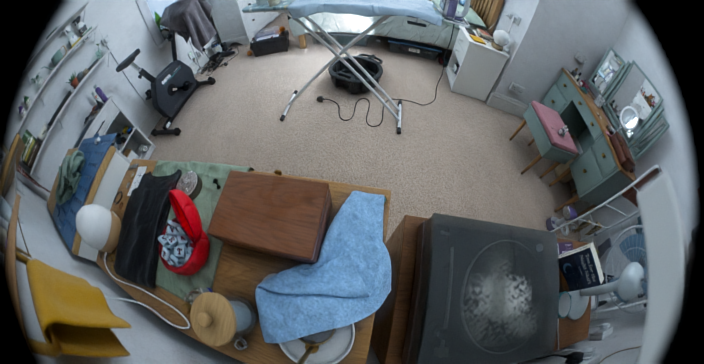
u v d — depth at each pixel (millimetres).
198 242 337
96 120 746
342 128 1499
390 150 1421
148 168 466
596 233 906
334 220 381
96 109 756
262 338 316
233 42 2149
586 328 377
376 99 1632
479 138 1490
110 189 448
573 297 419
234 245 365
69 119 536
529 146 1491
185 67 1475
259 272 364
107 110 829
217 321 243
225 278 357
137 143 1443
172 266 309
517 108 1564
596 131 731
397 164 1376
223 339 233
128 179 454
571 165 1036
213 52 2140
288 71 1830
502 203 1266
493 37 1134
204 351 333
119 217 402
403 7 699
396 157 1398
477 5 1445
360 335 323
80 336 59
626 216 624
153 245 353
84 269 290
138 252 349
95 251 377
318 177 1338
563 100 1039
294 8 715
